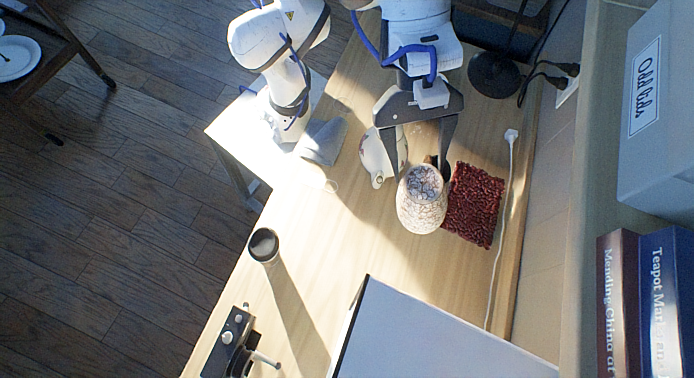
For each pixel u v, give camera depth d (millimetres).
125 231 1501
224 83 1886
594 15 367
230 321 570
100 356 1296
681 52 263
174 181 1616
